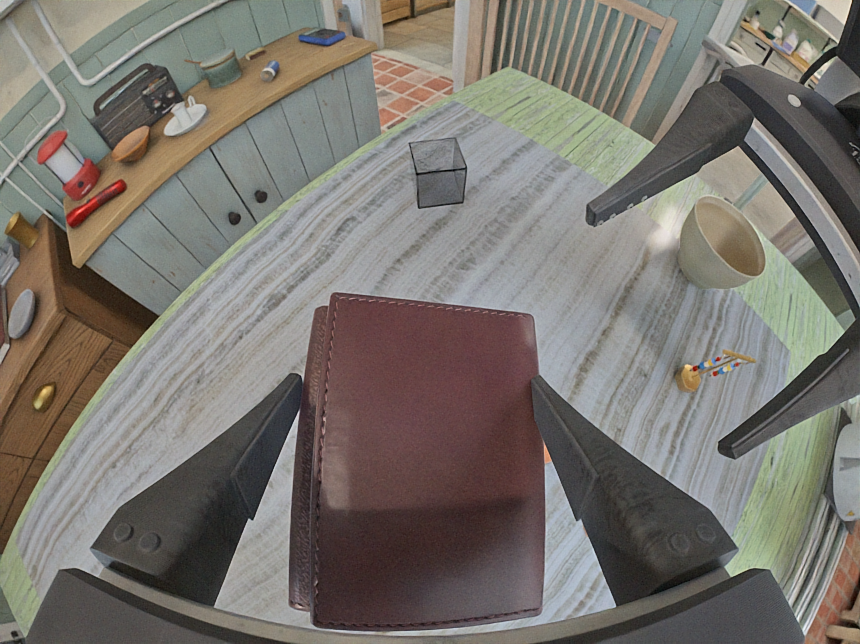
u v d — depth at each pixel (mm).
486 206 527
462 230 508
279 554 335
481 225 512
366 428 98
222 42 659
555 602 310
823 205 61
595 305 459
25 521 291
